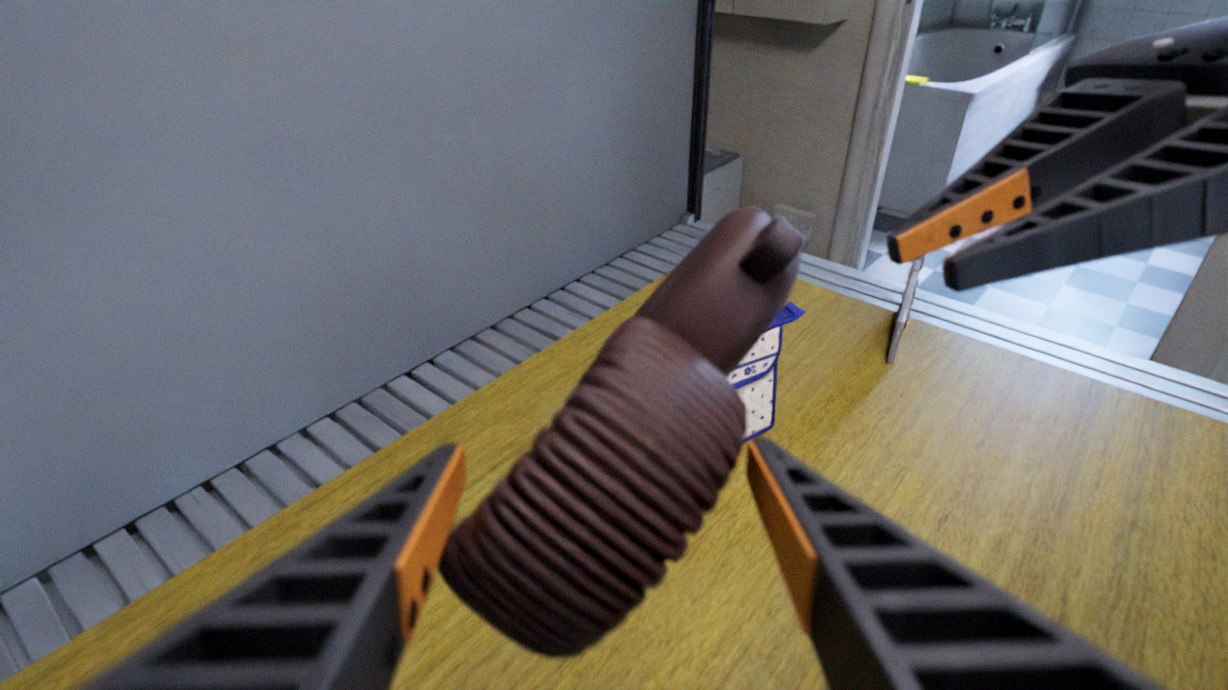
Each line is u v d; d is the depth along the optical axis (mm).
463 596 139
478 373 804
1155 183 180
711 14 995
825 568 101
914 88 2733
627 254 1069
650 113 995
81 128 484
